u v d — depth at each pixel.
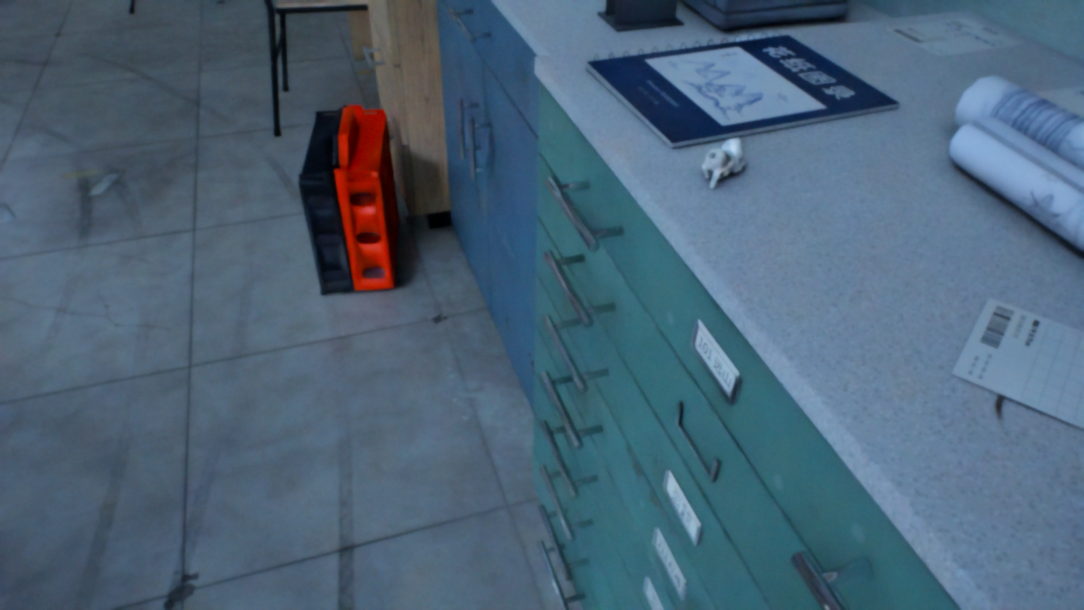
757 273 0.600
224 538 1.433
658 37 1.104
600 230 0.769
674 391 0.728
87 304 1.952
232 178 2.449
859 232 0.648
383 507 1.493
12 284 2.009
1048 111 0.712
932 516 0.427
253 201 2.345
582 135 0.838
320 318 1.927
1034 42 1.007
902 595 0.458
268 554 1.409
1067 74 0.925
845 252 0.625
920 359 0.527
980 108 0.759
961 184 0.714
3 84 2.967
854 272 0.604
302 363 1.800
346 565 1.395
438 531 1.454
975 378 0.511
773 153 0.754
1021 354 0.531
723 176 0.711
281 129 2.718
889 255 0.623
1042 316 0.566
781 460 0.564
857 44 0.988
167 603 1.330
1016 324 0.556
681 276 0.666
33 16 3.549
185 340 1.854
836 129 0.798
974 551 0.411
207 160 2.536
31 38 3.339
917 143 0.777
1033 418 0.486
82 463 1.561
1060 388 0.506
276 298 1.985
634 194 0.721
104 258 2.105
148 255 2.120
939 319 0.561
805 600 0.568
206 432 1.631
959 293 0.586
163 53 3.235
